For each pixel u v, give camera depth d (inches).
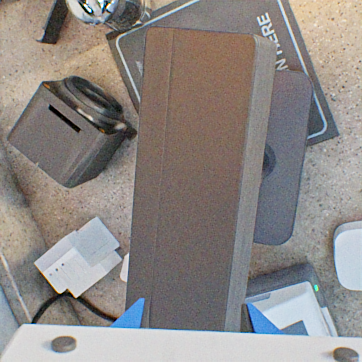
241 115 10.08
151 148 10.66
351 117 22.77
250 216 12.86
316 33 22.48
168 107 10.40
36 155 22.76
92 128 21.94
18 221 26.15
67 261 23.76
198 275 10.97
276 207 22.72
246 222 12.20
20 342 5.25
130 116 25.19
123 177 25.87
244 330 7.77
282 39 22.78
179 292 11.16
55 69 25.67
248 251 13.67
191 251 10.90
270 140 22.06
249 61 9.84
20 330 5.48
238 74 9.94
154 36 10.18
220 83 10.06
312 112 23.05
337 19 22.17
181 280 11.09
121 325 7.28
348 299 24.30
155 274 11.21
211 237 10.73
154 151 10.66
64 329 5.54
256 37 9.76
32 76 26.03
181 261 11.00
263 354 5.21
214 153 10.36
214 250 10.77
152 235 11.04
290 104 21.75
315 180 23.65
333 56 22.48
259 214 22.94
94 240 25.03
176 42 10.10
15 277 24.56
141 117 10.58
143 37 24.24
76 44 25.17
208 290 10.99
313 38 22.54
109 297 27.32
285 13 22.55
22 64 26.04
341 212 23.63
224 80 10.03
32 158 22.84
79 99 22.22
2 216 25.19
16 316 24.65
